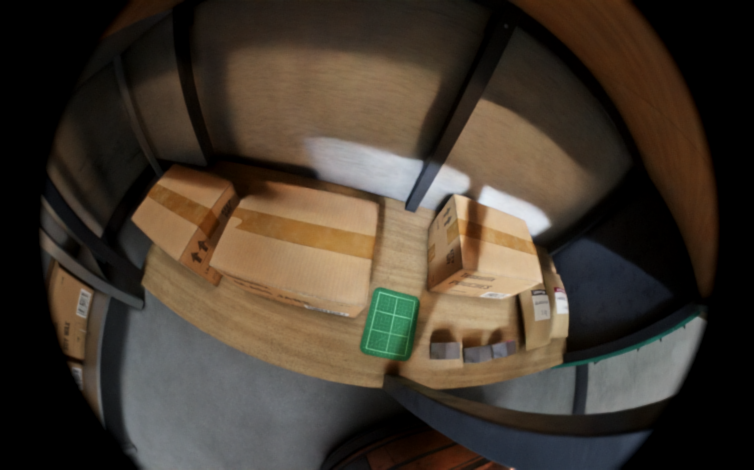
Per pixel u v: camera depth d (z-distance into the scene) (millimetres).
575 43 108
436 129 472
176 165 345
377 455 232
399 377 345
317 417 396
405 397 242
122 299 230
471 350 402
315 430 365
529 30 160
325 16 247
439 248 519
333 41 303
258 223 329
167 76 264
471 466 124
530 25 150
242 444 245
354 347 406
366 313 459
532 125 379
